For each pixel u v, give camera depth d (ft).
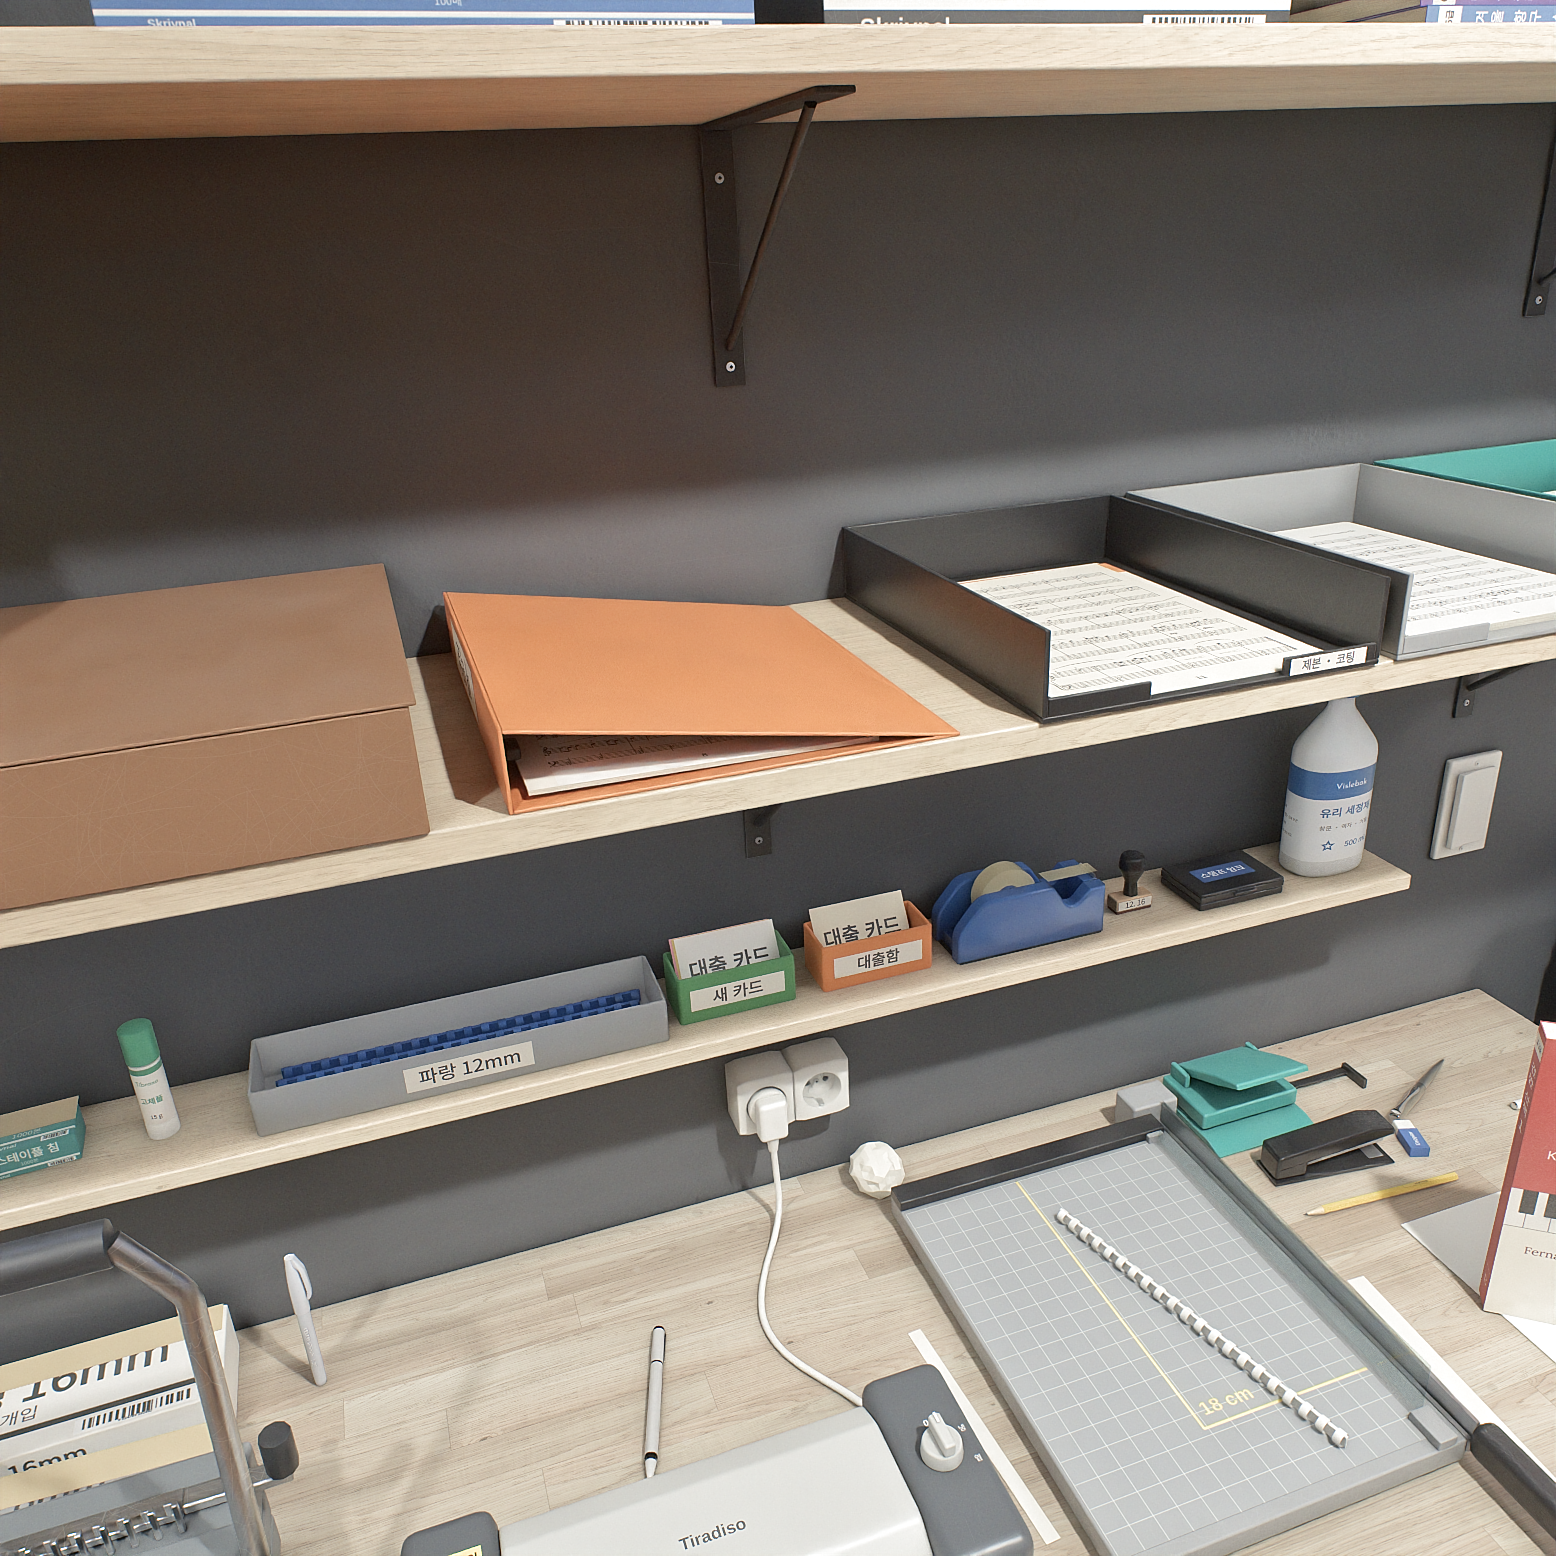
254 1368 3.577
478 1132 3.741
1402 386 3.854
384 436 2.963
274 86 1.901
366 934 3.399
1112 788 4.052
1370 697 4.272
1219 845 4.292
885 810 3.799
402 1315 3.729
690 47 2.015
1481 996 4.954
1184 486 3.702
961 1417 2.988
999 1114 4.412
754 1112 3.859
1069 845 4.079
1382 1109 4.366
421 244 2.842
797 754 2.438
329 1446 3.331
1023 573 3.574
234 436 2.860
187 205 2.672
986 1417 3.318
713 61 2.033
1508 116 3.635
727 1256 3.883
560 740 2.511
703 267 3.059
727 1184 4.125
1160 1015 4.495
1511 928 4.954
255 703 2.136
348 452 2.950
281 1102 3.139
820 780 2.431
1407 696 4.326
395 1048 3.404
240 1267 3.644
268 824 2.103
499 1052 3.290
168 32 1.790
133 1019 3.107
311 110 2.243
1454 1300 3.597
